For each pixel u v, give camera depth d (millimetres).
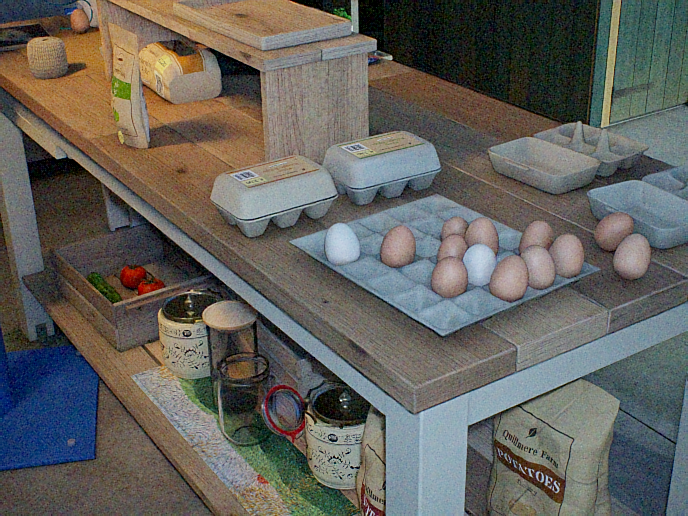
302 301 1218
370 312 1190
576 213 1433
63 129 1844
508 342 1130
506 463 1699
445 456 1179
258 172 1399
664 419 2378
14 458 2264
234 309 2047
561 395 1612
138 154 1672
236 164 1624
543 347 1142
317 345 1322
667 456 2254
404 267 1237
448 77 4855
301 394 2018
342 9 4526
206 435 2021
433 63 4925
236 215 1352
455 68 4794
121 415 2427
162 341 2187
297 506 1825
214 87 1931
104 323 2323
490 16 4496
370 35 5243
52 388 2511
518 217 1424
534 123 1778
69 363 2613
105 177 1872
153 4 1800
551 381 1256
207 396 2142
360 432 1807
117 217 3379
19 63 2178
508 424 1676
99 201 3590
